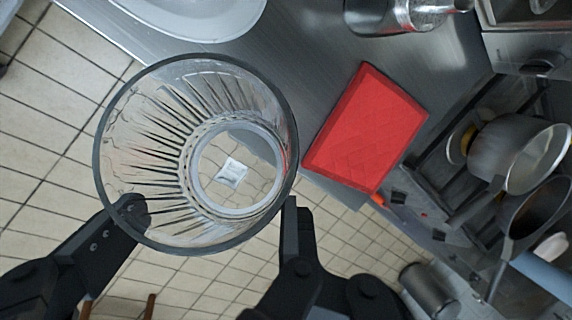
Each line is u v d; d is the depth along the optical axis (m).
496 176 0.508
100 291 0.095
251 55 0.307
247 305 1.832
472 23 0.413
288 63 0.328
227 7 0.262
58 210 1.096
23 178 1.003
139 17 0.231
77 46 0.895
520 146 0.478
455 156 0.627
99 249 0.094
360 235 1.981
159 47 0.269
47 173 1.024
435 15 0.256
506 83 0.585
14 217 1.051
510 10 0.367
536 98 0.568
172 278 1.477
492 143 0.515
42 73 0.894
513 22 0.356
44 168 1.013
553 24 0.322
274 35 0.307
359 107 0.388
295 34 0.316
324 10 0.317
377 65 0.380
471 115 0.527
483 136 0.531
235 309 1.800
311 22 0.317
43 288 0.072
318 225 1.752
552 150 0.548
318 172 0.410
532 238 0.830
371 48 0.364
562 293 0.802
